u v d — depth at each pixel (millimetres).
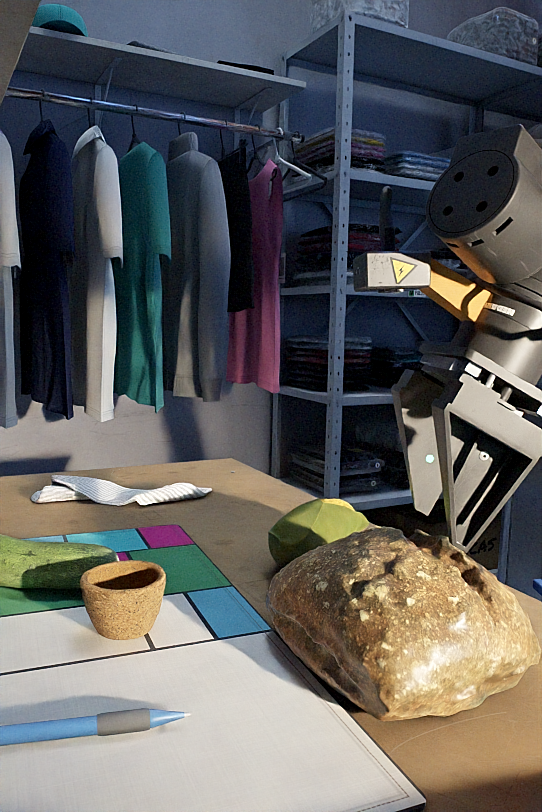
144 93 2134
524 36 2339
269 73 2020
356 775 343
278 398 2458
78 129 2054
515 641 409
